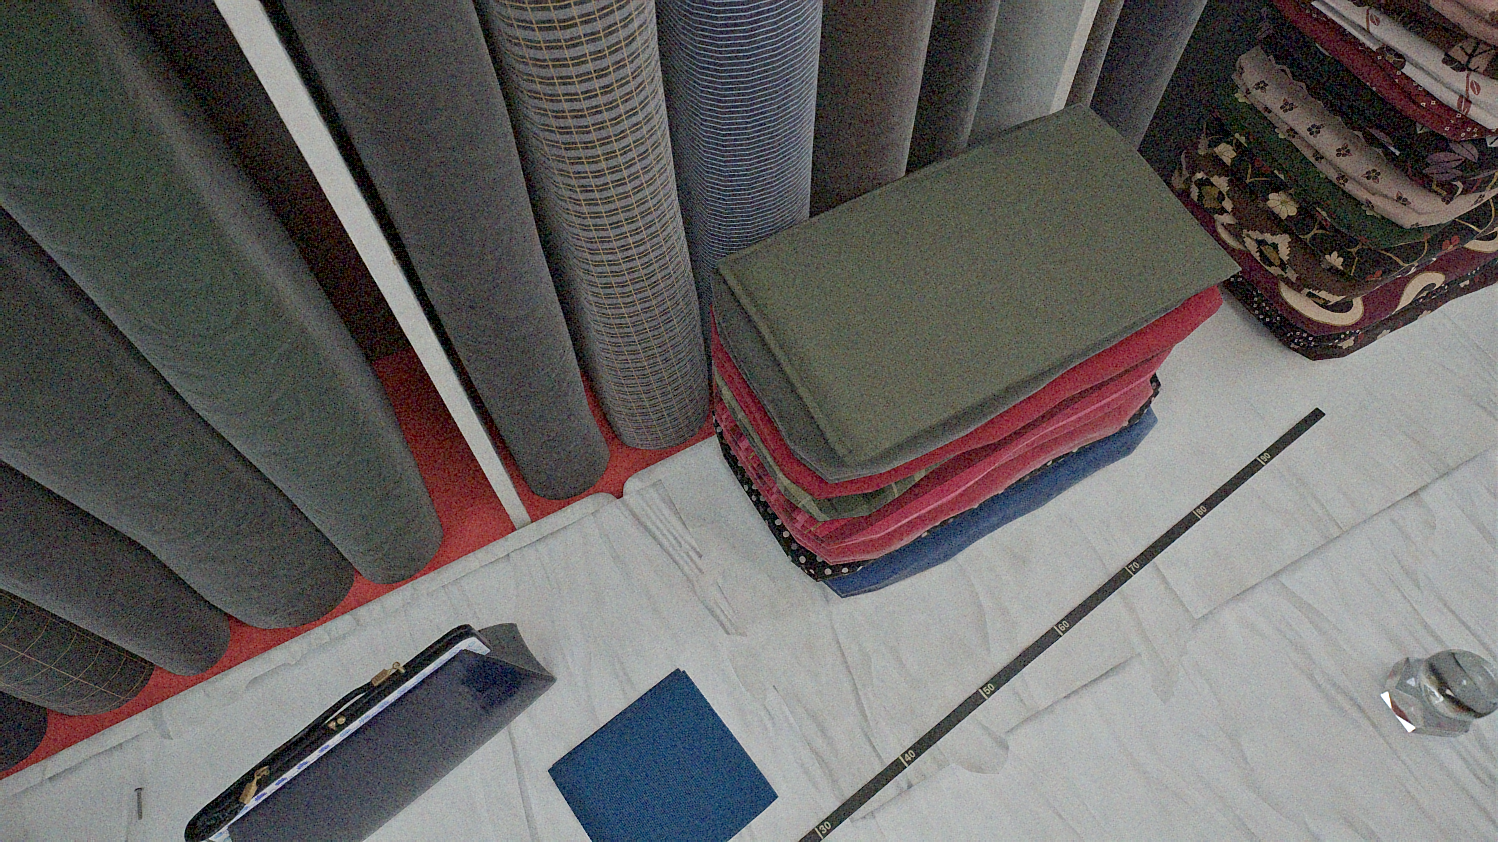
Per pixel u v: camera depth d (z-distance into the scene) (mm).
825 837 882
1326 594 979
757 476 906
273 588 979
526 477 1093
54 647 910
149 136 575
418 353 782
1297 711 925
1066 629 963
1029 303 805
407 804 890
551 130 716
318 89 907
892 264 812
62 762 935
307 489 889
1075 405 901
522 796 906
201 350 693
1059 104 951
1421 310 1115
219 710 954
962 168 868
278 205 982
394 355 1231
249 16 515
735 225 884
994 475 919
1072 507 1032
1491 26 767
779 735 926
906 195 850
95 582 854
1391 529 1011
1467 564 991
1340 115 939
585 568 1013
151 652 970
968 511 979
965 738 922
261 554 927
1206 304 857
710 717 927
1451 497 1026
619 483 1136
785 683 950
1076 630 969
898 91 837
